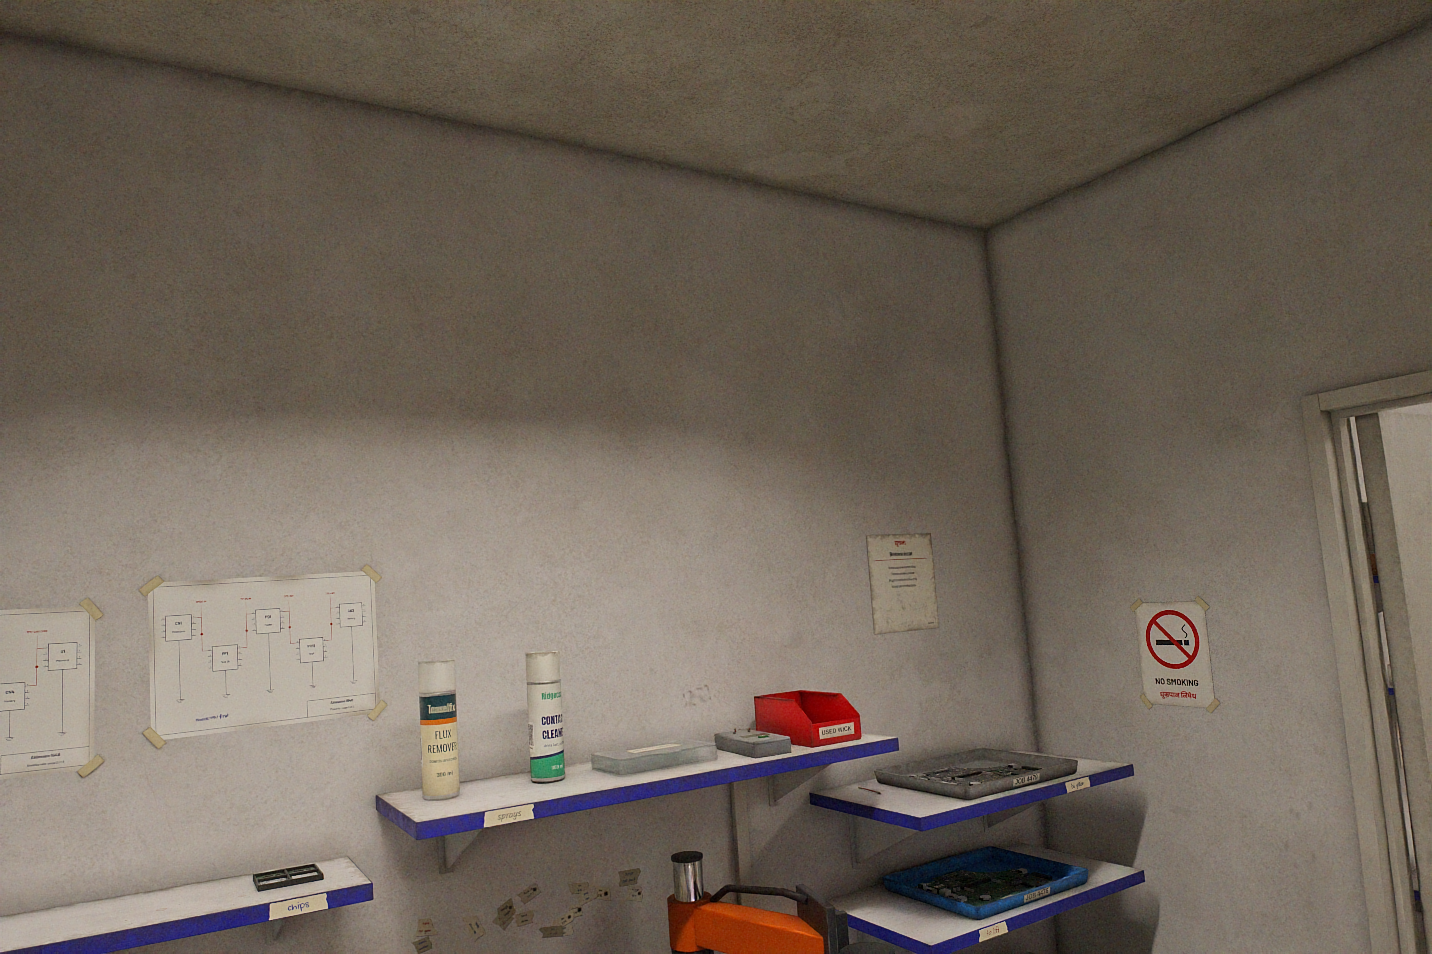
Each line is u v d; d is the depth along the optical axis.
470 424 1.526
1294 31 1.466
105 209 1.291
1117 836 1.928
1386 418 1.617
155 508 1.275
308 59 1.378
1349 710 1.541
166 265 1.323
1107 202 1.963
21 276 1.228
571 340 1.641
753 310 1.857
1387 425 1.616
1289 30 1.463
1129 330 1.918
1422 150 1.465
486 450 1.534
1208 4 1.384
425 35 1.342
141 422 1.280
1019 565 2.154
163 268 1.321
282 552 1.352
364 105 1.506
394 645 1.416
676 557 1.690
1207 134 1.775
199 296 1.340
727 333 1.817
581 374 1.642
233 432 1.340
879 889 1.793
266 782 1.299
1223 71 1.578
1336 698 1.571
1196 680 1.786
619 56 1.431
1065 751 2.041
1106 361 1.964
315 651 1.356
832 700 1.663
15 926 1.080
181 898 1.168
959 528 2.070
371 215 1.488
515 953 1.444
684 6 1.319
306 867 1.271
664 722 1.632
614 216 1.721
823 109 1.632
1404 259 1.488
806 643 1.813
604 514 1.628
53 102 1.274
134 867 1.204
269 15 1.269
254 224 1.393
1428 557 1.626
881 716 1.884
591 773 1.442
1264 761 1.674
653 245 1.757
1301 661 1.622
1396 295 1.499
